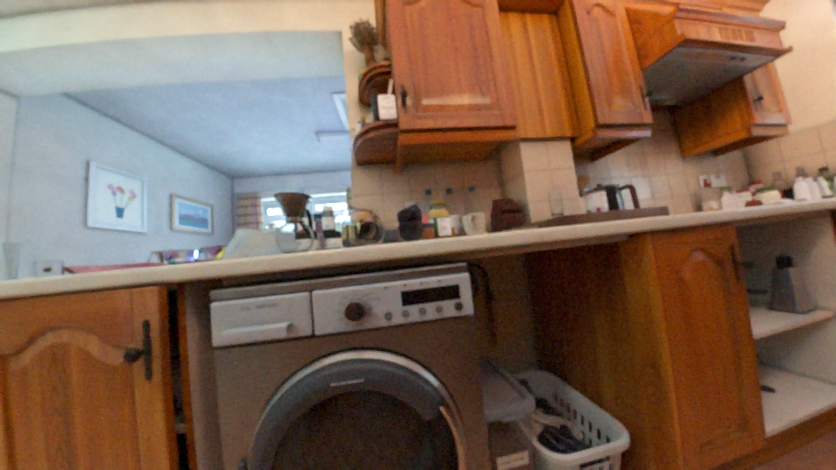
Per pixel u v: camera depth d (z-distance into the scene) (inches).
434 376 18.98
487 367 33.47
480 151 43.43
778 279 31.93
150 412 15.89
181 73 51.94
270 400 17.01
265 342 18.11
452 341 19.67
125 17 42.22
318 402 16.34
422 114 33.43
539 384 40.90
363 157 41.72
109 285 16.88
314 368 17.31
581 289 33.20
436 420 18.37
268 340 17.77
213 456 19.46
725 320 24.10
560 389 37.24
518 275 46.62
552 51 41.85
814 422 27.43
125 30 42.00
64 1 39.53
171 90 66.00
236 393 17.34
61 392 15.82
